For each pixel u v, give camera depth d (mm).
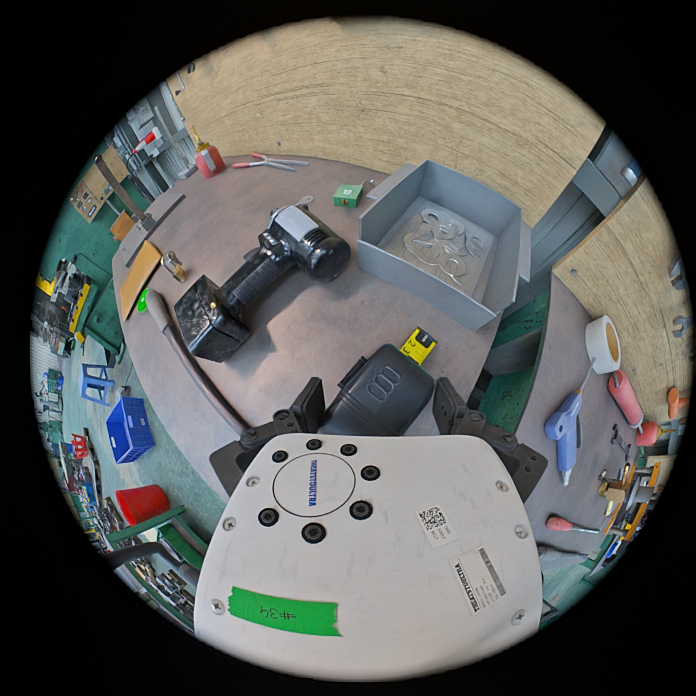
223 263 248
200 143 222
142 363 208
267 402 200
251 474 54
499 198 197
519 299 491
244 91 126
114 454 609
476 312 187
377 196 173
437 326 222
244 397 201
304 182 296
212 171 326
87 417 808
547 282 368
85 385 571
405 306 228
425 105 133
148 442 835
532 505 159
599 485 140
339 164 315
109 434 650
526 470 58
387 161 273
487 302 207
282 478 53
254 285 190
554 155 87
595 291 191
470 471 52
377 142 240
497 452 77
